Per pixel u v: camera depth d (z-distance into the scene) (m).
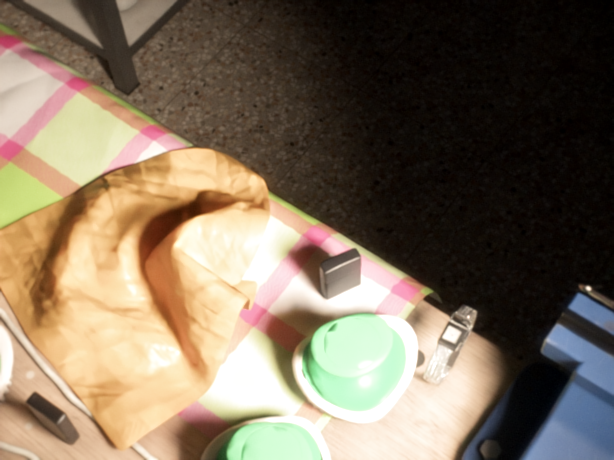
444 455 0.954
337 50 2.305
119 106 1.159
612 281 2.008
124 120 1.144
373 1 2.369
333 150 2.179
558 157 2.149
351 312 1.025
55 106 1.156
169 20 2.253
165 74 2.292
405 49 2.299
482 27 2.320
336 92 2.250
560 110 2.205
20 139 1.141
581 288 0.975
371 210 2.105
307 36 2.327
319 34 2.329
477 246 2.057
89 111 1.150
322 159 2.169
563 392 0.879
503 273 2.026
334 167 2.158
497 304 1.995
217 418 0.979
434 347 1.005
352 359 0.921
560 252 2.043
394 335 0.979
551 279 2.016
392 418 0.973
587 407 0.870
